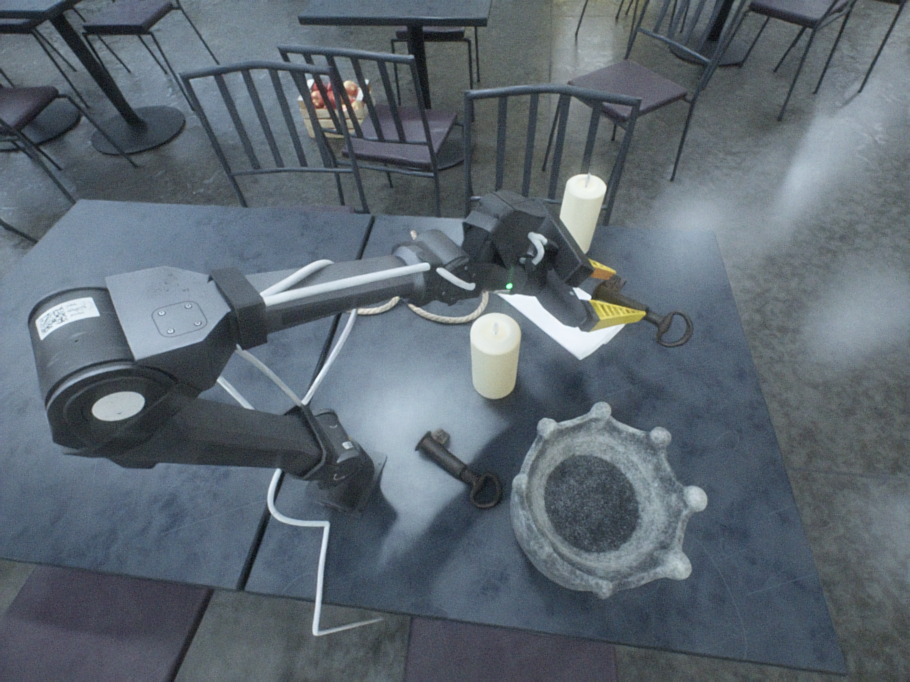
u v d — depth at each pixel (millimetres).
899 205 1958
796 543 540
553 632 496
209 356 254
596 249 844
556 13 3328
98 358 220
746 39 2965
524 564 536
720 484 583
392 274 323
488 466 608
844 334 1573
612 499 426
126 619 753
